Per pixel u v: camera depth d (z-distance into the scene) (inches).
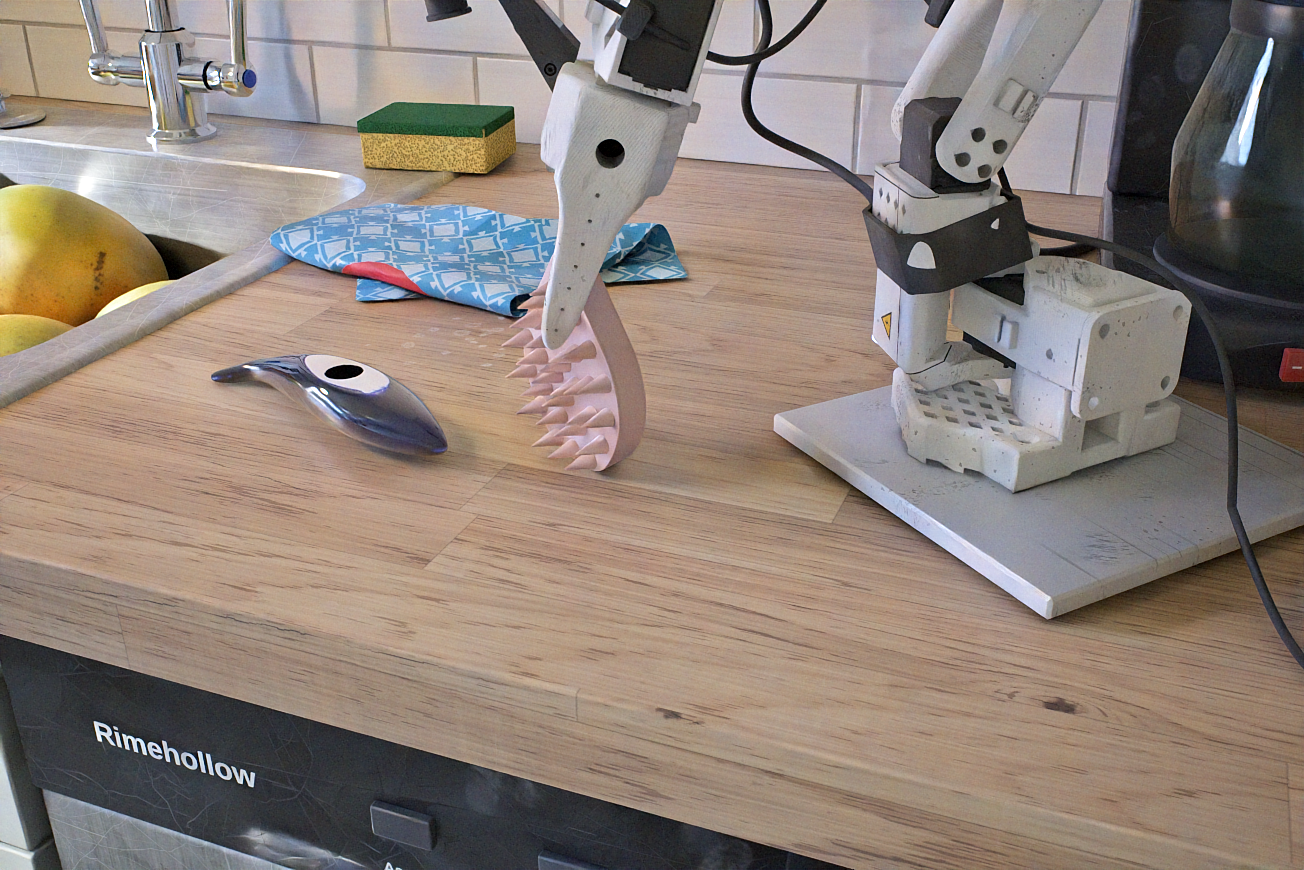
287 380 22.67
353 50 41.30
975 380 21.40
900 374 21.62
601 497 20.24
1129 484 19.60
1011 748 14.91
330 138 40.64
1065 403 19.16
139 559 18.70
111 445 21.96
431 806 19.19
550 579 18.15
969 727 15.25
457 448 21.77
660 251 30.33
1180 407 22.00
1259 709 15.51
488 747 16.81
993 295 20.32
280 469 21.14
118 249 37.55
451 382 24.19
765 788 15.35
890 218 20.12
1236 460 17.73
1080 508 18.96
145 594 18.12
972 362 21.03
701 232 32.23
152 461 21.43
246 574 18.32
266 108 43.43
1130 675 16.12
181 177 39.15
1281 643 16.69
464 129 36.25
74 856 23.53
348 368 22.59
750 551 18.78
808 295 28.20
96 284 36.98
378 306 27.77
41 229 36.73
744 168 37.59
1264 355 22.60
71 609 18.87
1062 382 19.10
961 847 14.63
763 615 17.33
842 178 34.73
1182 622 17.12
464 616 17.36
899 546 18.88
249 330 26.59
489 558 18.66
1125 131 28.49
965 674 16.16
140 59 40.01
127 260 37.66
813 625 17.12
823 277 29.22
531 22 18.63
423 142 36.73
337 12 40.97
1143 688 15.88
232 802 20.94
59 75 46.13
